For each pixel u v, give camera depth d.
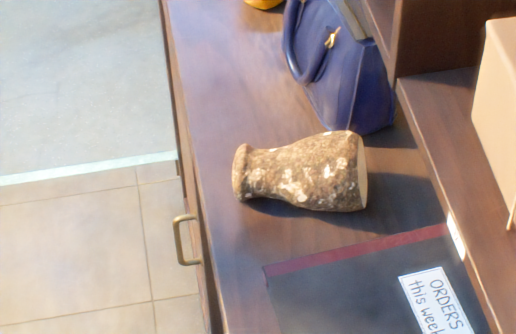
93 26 2.681
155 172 2.309
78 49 2.618
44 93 2.507
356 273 0.976
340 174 0.993
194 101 1.177
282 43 1.219
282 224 1.044
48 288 2.094
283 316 0.945
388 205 1.057
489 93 0.589
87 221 2.216
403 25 0.636
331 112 1.101
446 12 0.634
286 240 1.030
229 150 1.120
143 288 2.086
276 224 1.045
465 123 0.638
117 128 2.412
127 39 2.639
